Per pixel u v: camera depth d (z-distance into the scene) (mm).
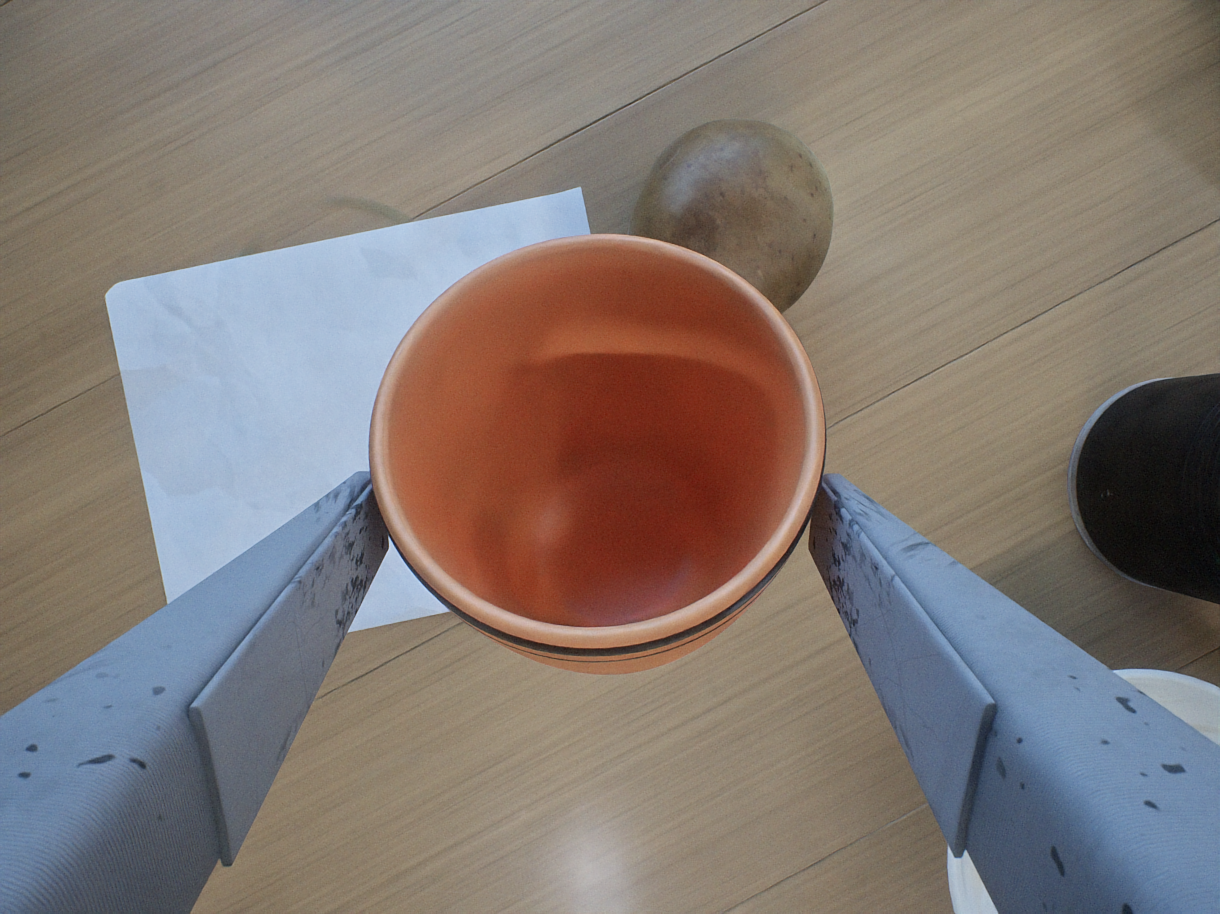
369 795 365
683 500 201
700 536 197
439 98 366
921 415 367
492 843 366
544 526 200
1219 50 368
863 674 367
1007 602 92
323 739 365
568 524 201
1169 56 368
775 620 367
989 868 76
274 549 102
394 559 364
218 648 81
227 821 78
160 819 67
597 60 366
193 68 365
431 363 138
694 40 367
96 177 365
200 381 364
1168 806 61
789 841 367
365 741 365
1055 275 367
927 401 367
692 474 197
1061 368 367
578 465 203
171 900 69
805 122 367
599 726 366
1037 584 367
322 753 365
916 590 96
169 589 363
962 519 367
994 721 75
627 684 366
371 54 366
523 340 157
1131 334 368
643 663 126
